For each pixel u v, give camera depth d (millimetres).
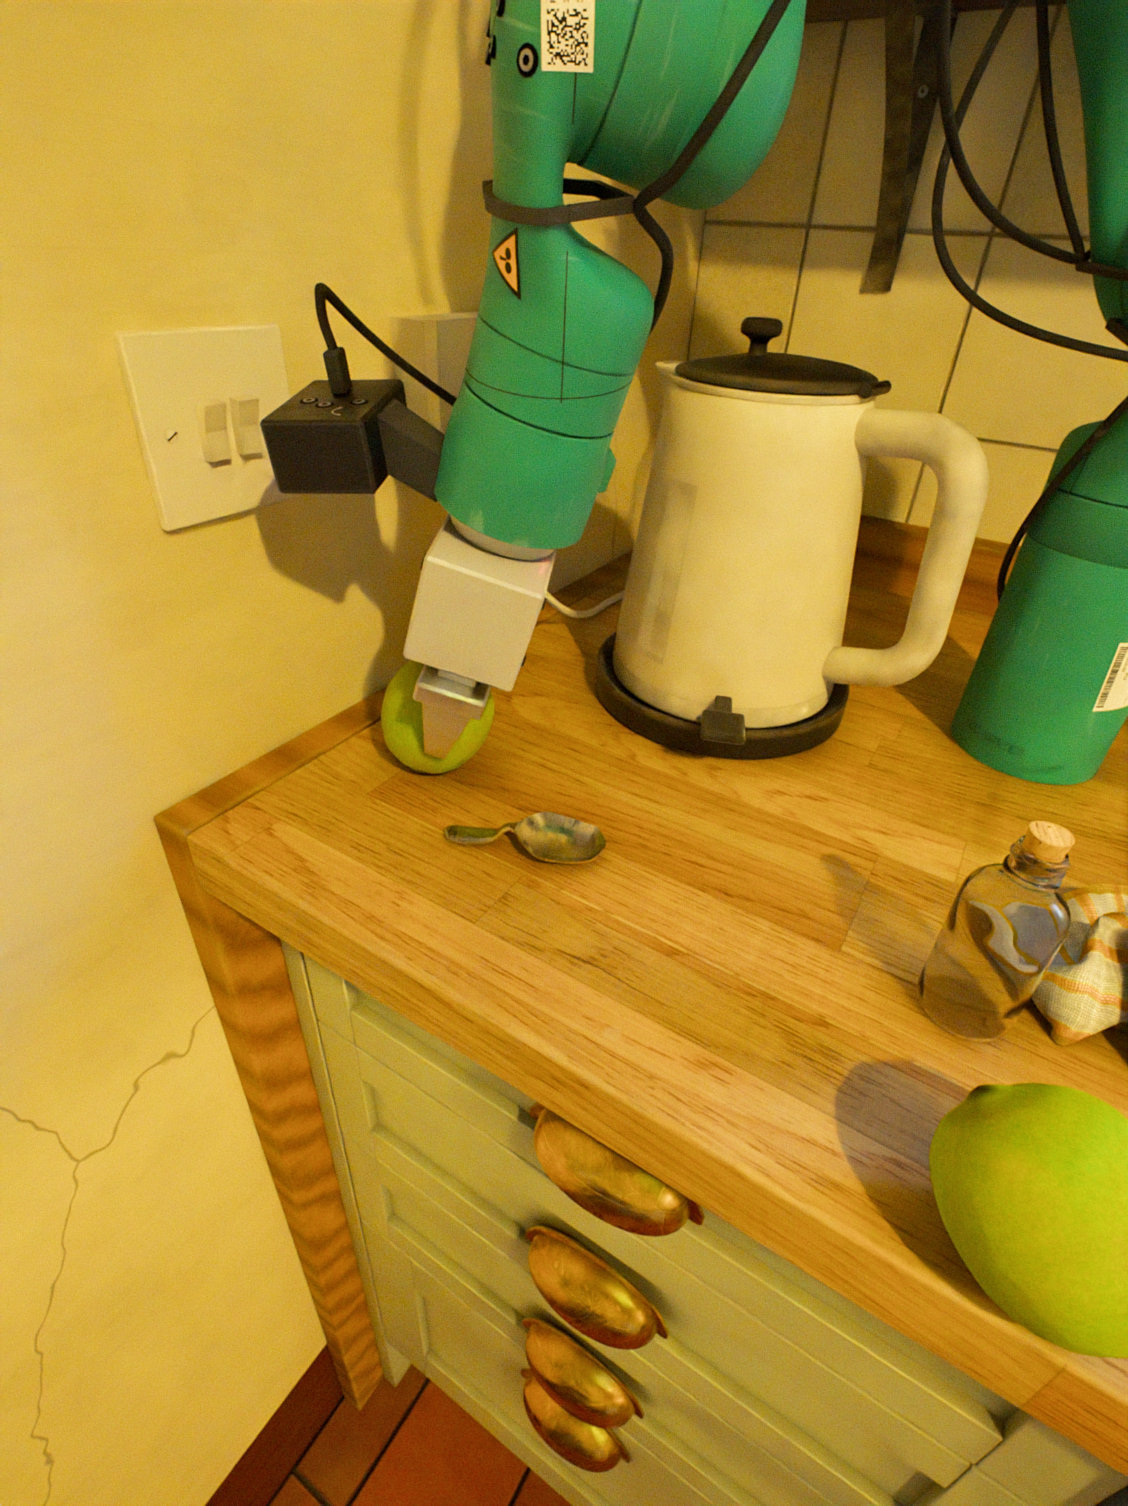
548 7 226
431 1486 864
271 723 473
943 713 555
